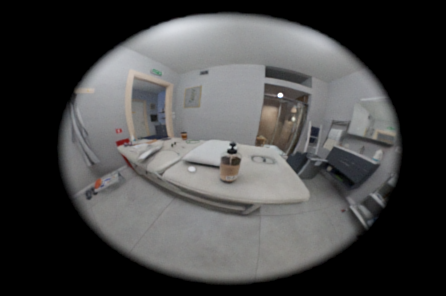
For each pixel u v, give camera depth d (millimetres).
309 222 265
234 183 284
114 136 513
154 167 309
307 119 1208
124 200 288
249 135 1685
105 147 388
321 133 1174
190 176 298
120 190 359
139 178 670
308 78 730
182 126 1887
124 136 685
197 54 502
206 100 1451
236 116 1534
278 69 810
